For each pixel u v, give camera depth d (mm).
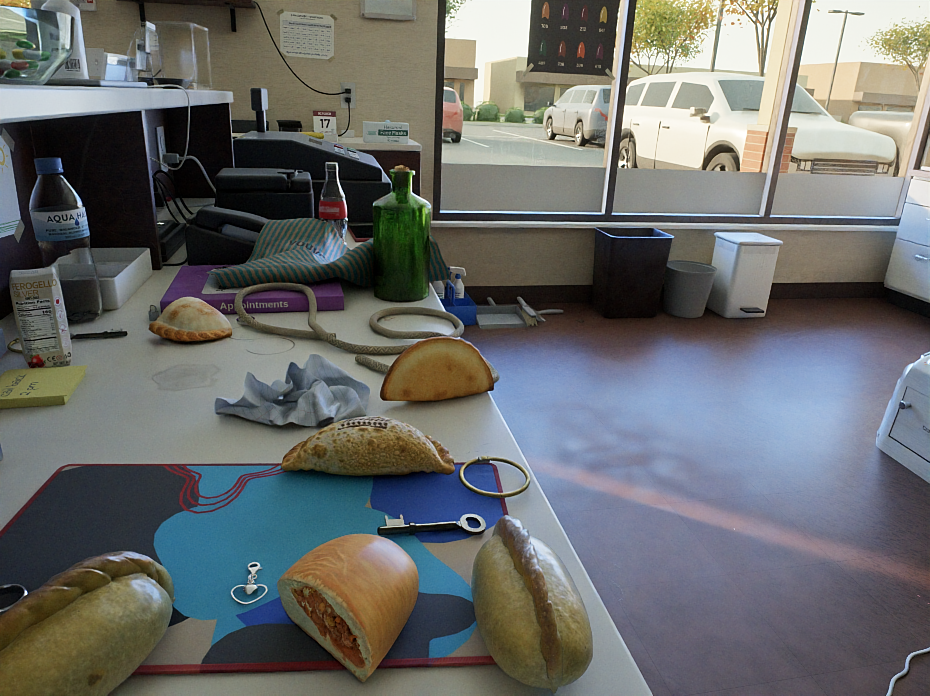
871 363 2979
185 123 1770
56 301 684
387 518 465
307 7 2917
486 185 3436
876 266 4012
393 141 2820
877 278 4045
